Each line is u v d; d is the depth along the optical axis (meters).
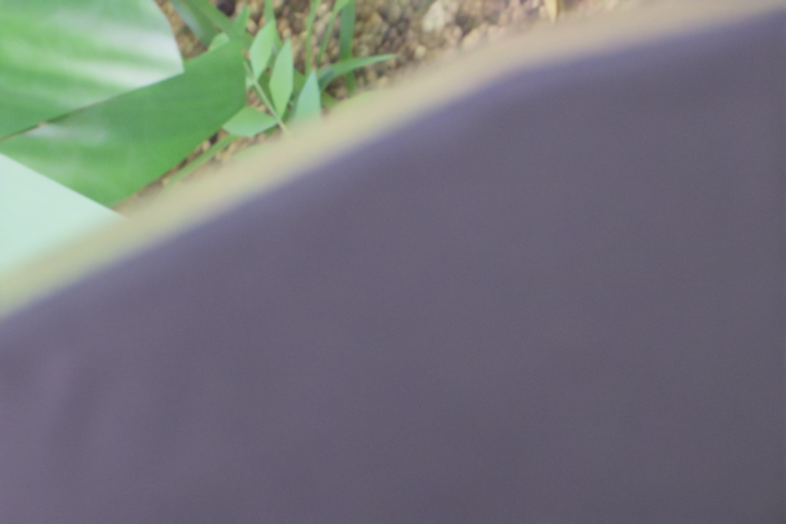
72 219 0.599
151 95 1.873
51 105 1.849
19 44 1.828
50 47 1.820
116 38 1.798
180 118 1.886
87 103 1.835
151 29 1.784
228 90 1.887
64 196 0.607
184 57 2.219
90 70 1.819
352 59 2.169
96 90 1.825
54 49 1.820
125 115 1.879
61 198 0.605
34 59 1.830
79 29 1.806
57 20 1.807
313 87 1.995
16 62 1.837
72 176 1.902
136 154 1.895
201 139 1.905
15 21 1.818
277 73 2.010
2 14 1.818
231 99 1.895
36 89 1.845
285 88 2.007
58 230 0.587
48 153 1.892
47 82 1.839
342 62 2.174
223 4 2.374
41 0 1.803
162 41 1.784
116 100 1.873
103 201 1.914
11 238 0.561
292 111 2.201
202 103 1.886
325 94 2.207
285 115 2.214
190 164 2.245
